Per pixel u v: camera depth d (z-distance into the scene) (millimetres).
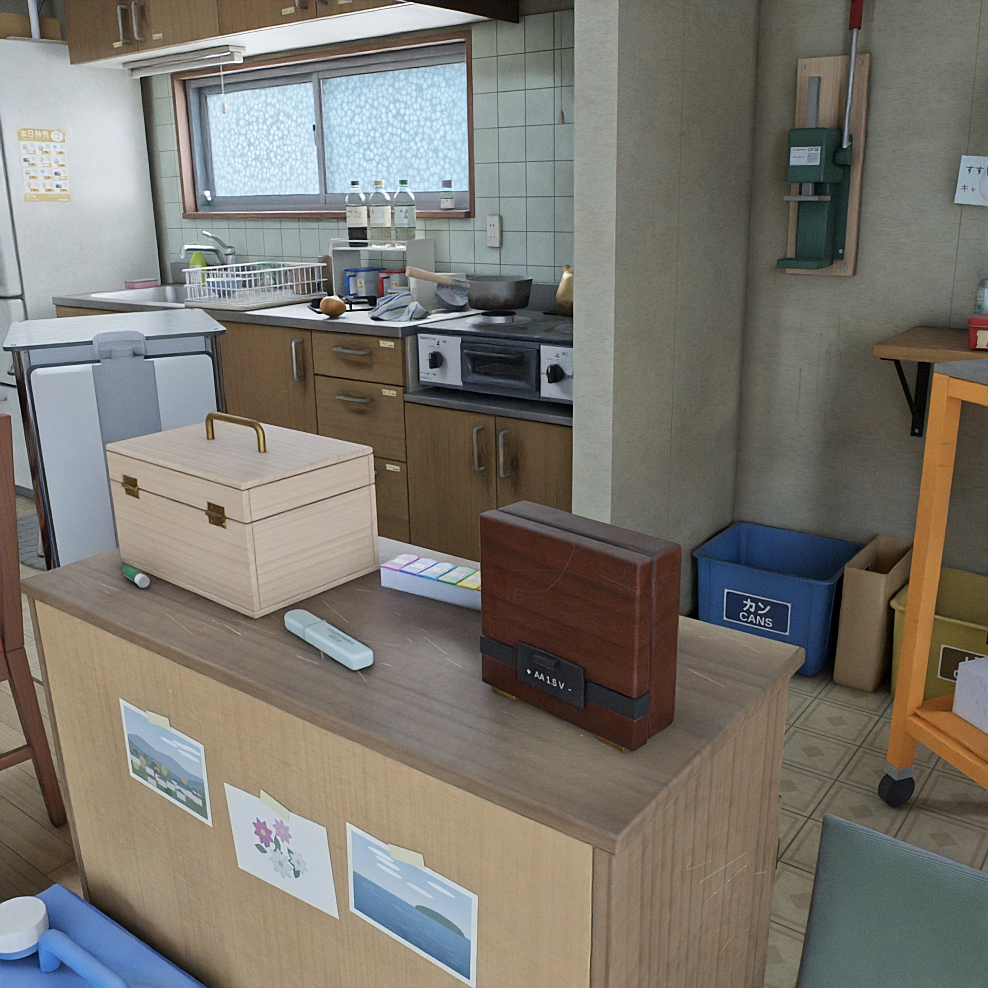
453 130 3080
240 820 973
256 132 3666
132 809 1116
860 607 2252
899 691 1800
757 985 1035
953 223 2219
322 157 3430
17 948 1096
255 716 909
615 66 1895
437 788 777
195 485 1035
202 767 992
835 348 2459
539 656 796
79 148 3633
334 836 881
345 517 1095
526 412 2399
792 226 2424
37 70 3452
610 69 1902
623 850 677
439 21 2816
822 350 2480
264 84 3561
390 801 818
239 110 3692
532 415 2390
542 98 2777
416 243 3028
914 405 2370
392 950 873
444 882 801
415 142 3183
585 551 746
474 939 797
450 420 2568
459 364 2540
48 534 2009
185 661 953
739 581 2400
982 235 2188
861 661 2283
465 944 806
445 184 3042
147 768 1066
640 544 747
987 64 2093
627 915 718
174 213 3912
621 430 2146
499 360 2441
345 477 1084
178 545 1088
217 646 963
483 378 2487
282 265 3603
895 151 2255
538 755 769
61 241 3642
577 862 704
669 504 2401
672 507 2418
